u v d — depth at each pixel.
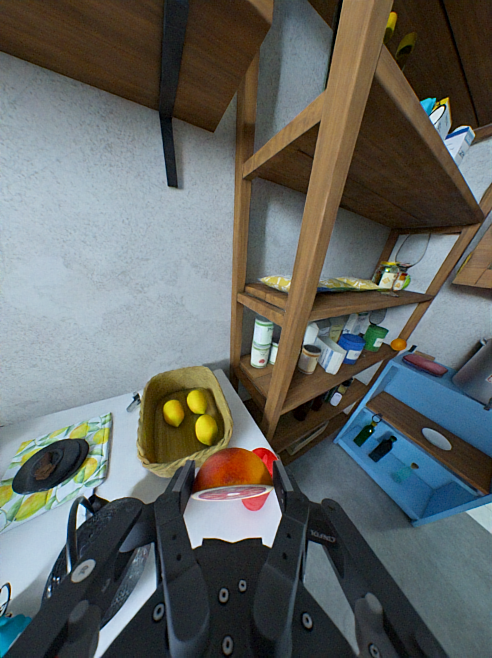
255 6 0.164
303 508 0.087
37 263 0.333
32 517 0.262
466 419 0.746
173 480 0.113
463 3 0.287
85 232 0.347
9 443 0.365
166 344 0.580
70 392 0.496
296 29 0.333
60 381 0.467
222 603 0.051
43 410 0.482
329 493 0.949
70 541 0.164
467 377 0.604
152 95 0.273
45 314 0.380
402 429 0.806
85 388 0.513
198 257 0.489
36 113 0.247
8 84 0.224
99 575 0.057
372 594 0.053
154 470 0.278
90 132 0.283
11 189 0.272
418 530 0.807
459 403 0.760
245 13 0.168
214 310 0.606
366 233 0.792
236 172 0.401
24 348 0.390
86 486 0.304
